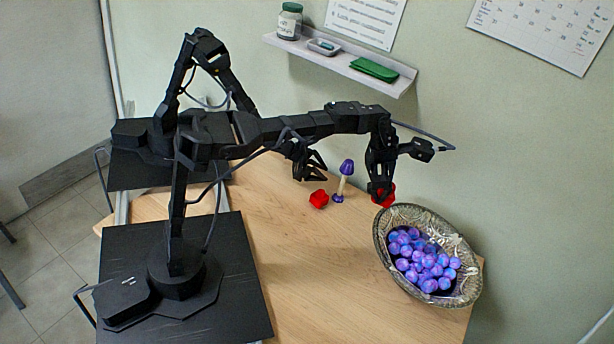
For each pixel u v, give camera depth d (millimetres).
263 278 864
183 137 496
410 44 866
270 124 569
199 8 1191
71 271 1485
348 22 921
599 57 635
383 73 868
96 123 1833
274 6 1025
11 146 1434
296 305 823
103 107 1825
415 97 935
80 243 1606
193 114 530
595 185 768
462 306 779
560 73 700
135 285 690
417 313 859
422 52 860
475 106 854
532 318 1078
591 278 885
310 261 928
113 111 1900
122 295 667
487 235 1024
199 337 687
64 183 1813
